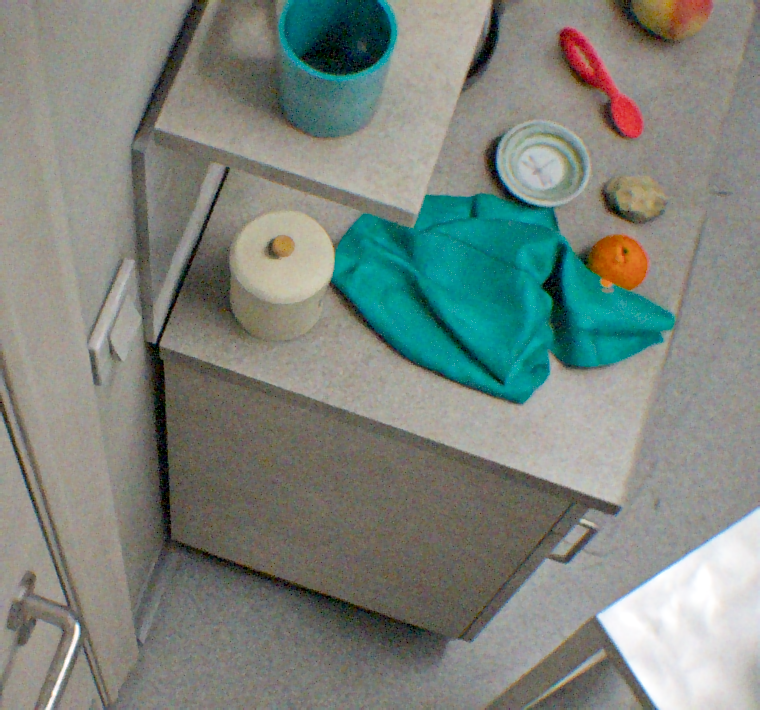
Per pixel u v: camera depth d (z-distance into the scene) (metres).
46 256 0.977
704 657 1.476
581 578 2.418
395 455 1.656
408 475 1.699
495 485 1.630
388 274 1.589
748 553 1.507
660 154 1.643
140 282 1.445
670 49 1.684
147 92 1.193
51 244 0.970
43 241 0.956
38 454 1.194
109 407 1.513
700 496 2.458
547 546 1.758
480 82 1.670
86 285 1.219
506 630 2.394
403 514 1.831
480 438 1.546
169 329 1.582
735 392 2.512
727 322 2.550
